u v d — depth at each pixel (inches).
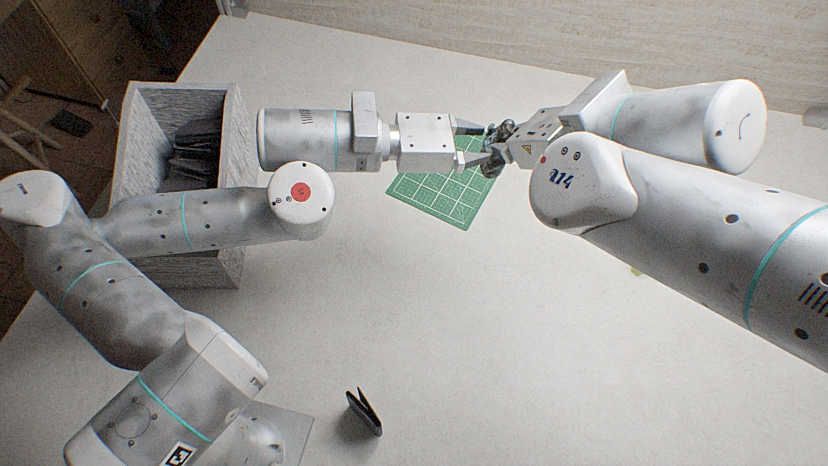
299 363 39.45
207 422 21.89
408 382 38.88
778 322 12.97
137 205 31.27
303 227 29.58
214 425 22.23
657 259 16.00
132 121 40.54
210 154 44.28
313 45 57.04
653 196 16.18
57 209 27.62
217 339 22.49
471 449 36.64
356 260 43.92
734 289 13.81
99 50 87.98
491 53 56.00
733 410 38.37
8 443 36.35
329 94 53.44
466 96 53.67
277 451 35.40
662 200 15.89
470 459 36.31
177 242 31.81
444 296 42.43
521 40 53.65
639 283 43.36
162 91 41.51
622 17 48.76
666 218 15.58
